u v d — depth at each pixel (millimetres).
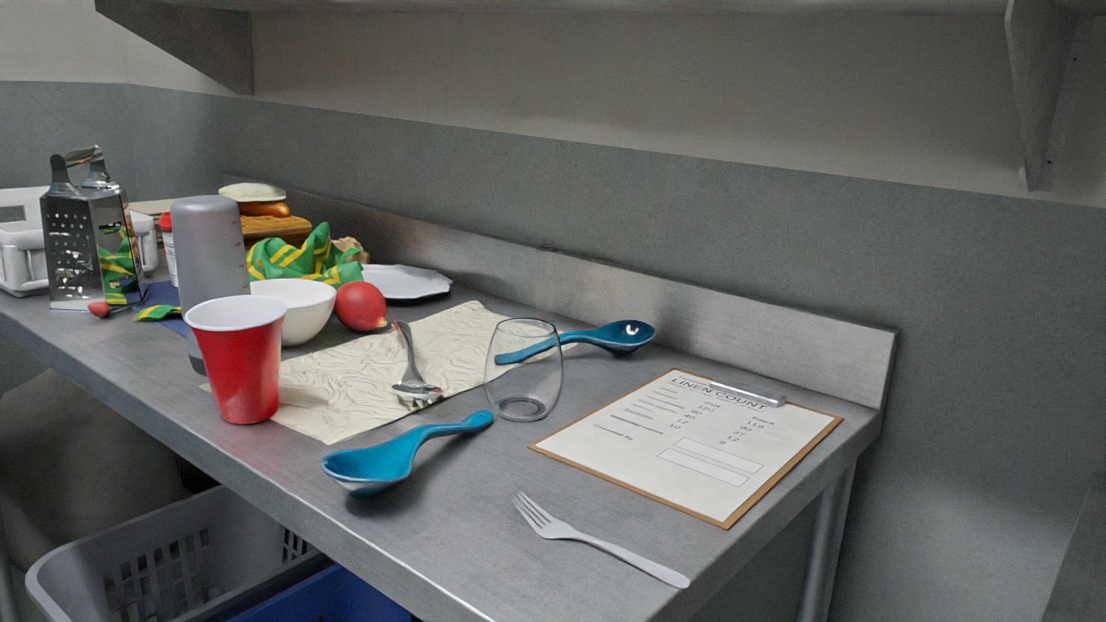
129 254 1167
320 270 1249
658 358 1097
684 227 1112
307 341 1085
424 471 763
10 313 1132
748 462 807
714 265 1094
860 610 1057
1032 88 689
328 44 1533
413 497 717
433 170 1415
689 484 758
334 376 970
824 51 945
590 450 814
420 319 1204
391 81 1440
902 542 1002
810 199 991
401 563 624
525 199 1290
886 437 989
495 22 1258
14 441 1786
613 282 1179
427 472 761
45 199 1105
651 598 598
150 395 894
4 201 1486
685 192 1101
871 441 962
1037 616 918
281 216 1497
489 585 603
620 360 1081
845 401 986
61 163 1087
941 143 885
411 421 866
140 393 898
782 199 1014
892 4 756
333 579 1541
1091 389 840
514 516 696
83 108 2035
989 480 922
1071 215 821
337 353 1044
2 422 1836
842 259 980
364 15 1451
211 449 795
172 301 1220
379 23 1430
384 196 1516
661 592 606
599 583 612
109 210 1130
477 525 679
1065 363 851
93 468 1803
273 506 736
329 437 815
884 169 928
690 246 1112
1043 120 768
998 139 849
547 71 1211
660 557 649
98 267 1128
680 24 1056
